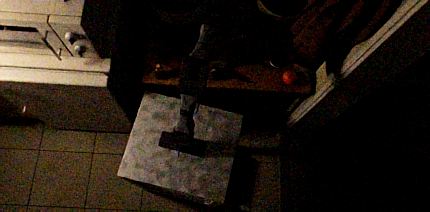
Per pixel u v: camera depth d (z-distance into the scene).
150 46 1.526
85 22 1.175
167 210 2.018
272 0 1.581
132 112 1.904
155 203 2.026
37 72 1.356
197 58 1.095
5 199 1.984
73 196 2.011
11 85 1.393
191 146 1.416
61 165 2.063
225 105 2.244
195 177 1.387
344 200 2.097
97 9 1.290
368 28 1.004
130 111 1.886
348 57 1.195
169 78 1.484
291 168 2.139
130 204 2.016
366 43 1.047
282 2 1.585
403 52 1.012
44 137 2.109
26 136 2.105
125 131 2.076
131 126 1.951
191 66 1.121
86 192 2.023
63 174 2.047
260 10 1.417
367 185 2.134
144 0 1.750
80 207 1.995
